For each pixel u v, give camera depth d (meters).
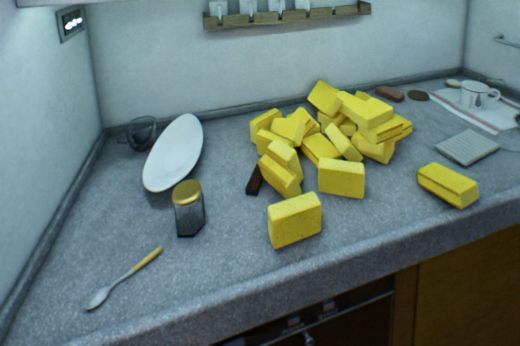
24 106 0.590
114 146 0.945
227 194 0.744
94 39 0.941
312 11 1.051
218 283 0.542
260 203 0.715
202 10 1.026
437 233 0.629
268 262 0.577
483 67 1.331
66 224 0.671
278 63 1.146
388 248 0.593
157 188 0.691
